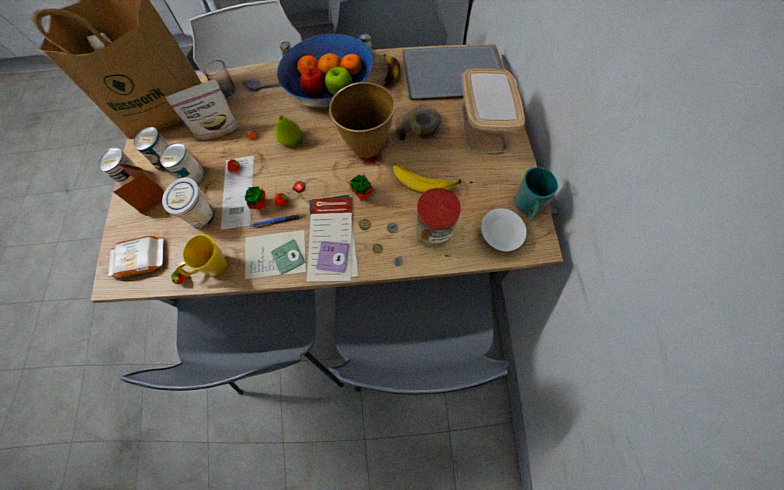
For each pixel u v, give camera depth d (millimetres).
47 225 1721
